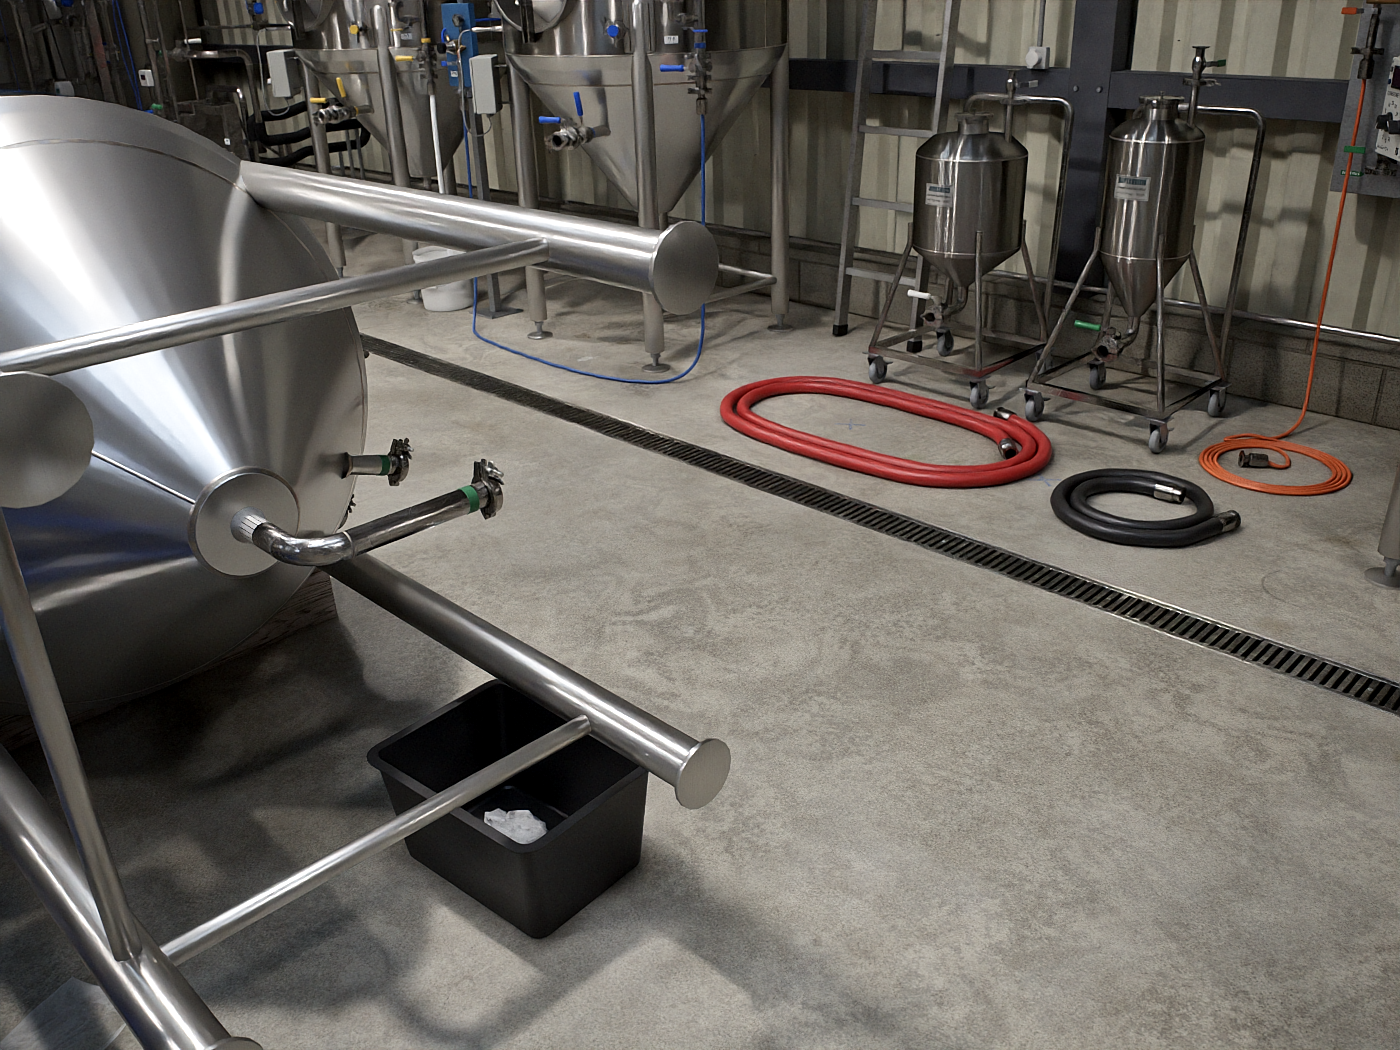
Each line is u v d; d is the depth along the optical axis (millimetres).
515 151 4699
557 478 3610
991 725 2373
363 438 2364
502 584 2988
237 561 1643
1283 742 2289
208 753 2359
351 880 2012
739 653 2653
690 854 2050
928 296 4114
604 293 5704
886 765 2264
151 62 5903
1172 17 3987
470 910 1940
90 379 1613
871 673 2562
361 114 5556
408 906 1952
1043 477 3511
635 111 4144
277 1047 1694
